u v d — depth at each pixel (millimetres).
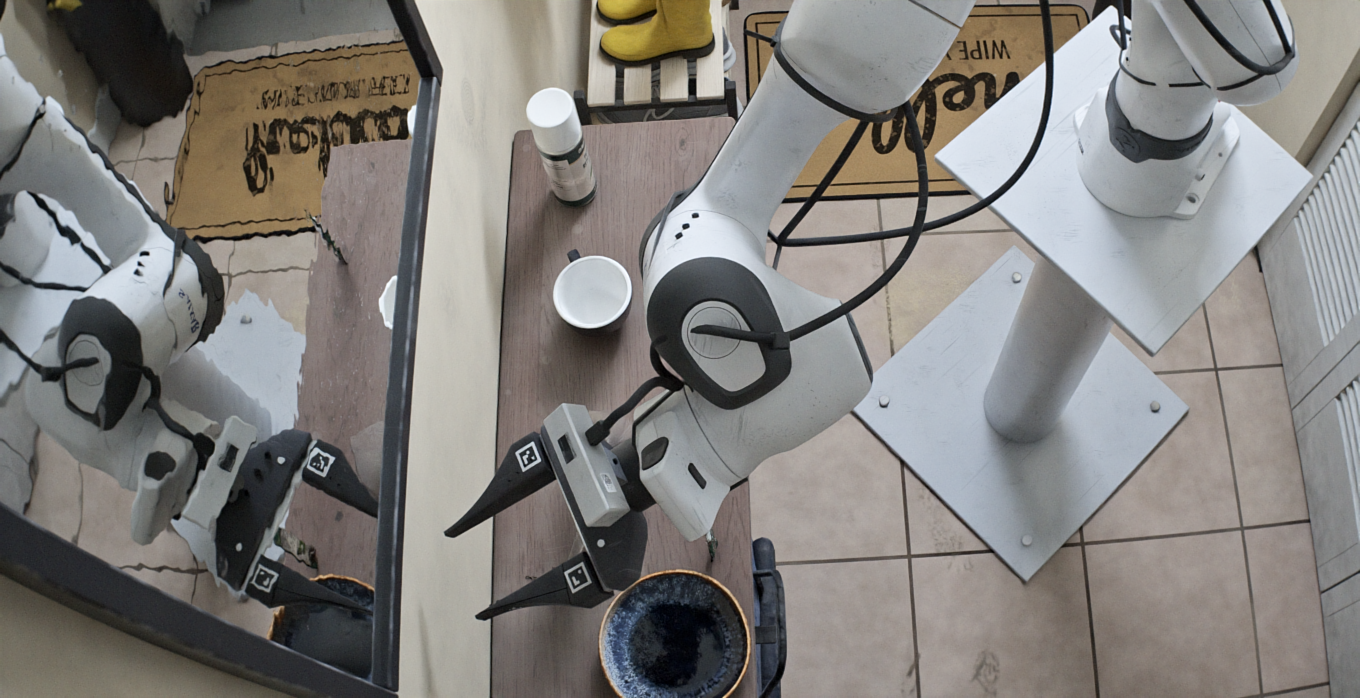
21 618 395
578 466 854
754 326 825
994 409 2027
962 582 1987
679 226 900
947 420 2091
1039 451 2061
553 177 1328
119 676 474
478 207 1255
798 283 2224
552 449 937
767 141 899
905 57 765
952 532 2023
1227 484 2032
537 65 1616
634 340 1317
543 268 1357
